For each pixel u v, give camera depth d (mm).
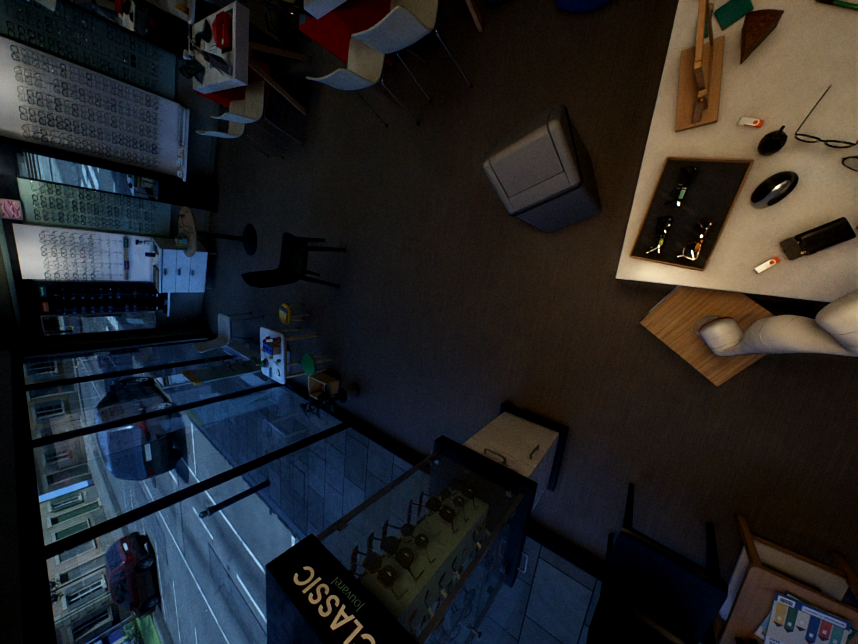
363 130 2916
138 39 3724
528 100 2002
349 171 3099
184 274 5094
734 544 1636
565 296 2009
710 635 1695
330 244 3421
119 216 4475
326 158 3288
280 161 3823
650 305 1740
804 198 874
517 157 1278
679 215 1040
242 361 3822
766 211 922
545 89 1933
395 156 2722
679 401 1711
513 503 1341
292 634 887
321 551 1014
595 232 1862
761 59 891
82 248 4284
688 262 1040
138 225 4679
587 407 2008
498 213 2216
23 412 2937
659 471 1807
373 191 2933
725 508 1642
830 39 812
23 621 1416
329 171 3284
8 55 3162
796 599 1209
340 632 802
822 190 852
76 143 3714
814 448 1421
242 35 2694
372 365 3237
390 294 2959
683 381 1690
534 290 2126
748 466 1568
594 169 1826
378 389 3225
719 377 1161
